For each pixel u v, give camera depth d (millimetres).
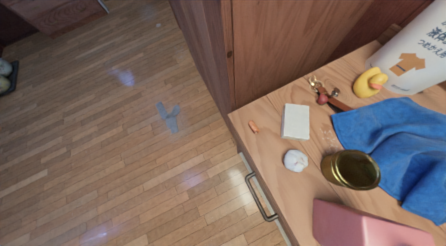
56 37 2086
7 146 1508
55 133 1479
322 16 340
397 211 270
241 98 534
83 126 1460
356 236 180
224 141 1200
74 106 1572
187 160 1188
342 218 208
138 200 1131
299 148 333
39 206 1228
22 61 2003
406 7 335
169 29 1801
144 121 1378
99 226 1104
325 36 423
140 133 1339
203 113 1319
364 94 336
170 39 1734
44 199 1244
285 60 439
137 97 1493
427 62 273
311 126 346
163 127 1327
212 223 1006
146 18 1948
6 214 1245
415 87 314
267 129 359
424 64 277
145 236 1036
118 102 1506
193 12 410
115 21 2026
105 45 1869
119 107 1480
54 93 1689
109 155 1304
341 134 323
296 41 380
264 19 273
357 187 244
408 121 301
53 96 1673
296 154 293
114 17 2064
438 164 245
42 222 1177
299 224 284
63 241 1103
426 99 331
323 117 350
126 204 1133
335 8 337
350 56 397
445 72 267
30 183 1317
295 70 534
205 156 1178
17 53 2090
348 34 469
